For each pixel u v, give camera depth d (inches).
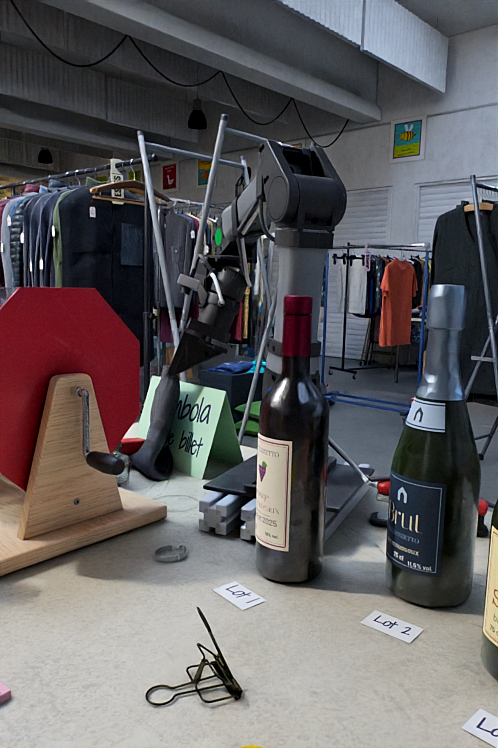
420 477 23.16
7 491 33.29
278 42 270.94
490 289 135.65
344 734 16.97
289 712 17.80
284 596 24.46
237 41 253.09
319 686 18.99
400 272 187.39
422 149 315.54
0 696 17.84
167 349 264.16
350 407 214.81
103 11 205.88
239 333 201.95
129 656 20.28
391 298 184.36
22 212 134.42
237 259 39.75
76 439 28.54
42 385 28.07
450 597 23.55
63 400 27.78
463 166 302.70
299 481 24.63
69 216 121.90
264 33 263.96
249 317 205.18
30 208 132.77
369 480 32.13
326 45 295.48
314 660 20.31
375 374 299.16
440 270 140.10
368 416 200.41
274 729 17.10
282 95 348.32
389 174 330.36
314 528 25.23
